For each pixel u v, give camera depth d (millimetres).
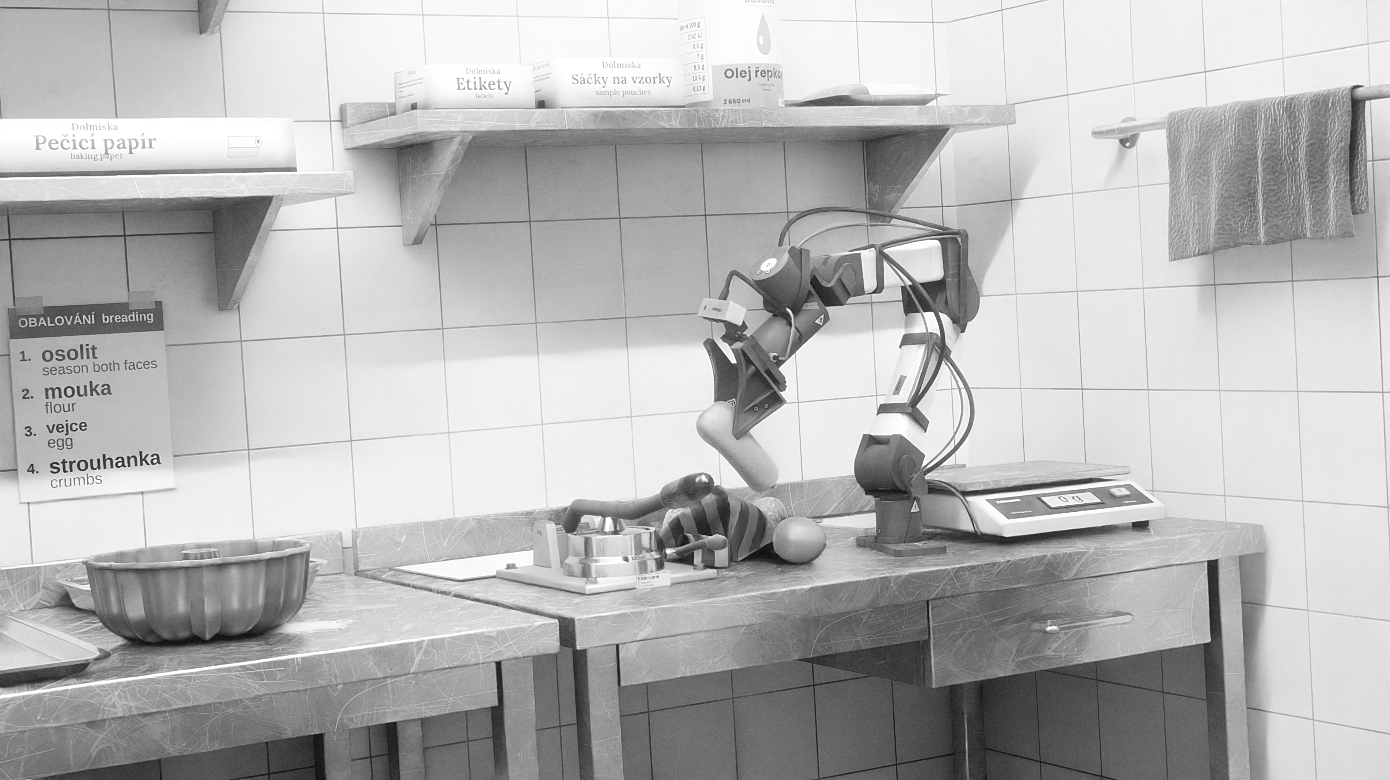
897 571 2832
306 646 2476
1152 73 3302
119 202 2799
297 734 2454
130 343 3042
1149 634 3060
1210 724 3155
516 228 3335
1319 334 3052
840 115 3294
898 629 2854
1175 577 3083
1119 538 3052
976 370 3722
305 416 3172
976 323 3713
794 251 2893
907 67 3687
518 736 2582
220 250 3080
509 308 3330
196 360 3093
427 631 2538
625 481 3430
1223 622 3123
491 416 3317
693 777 3495
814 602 2754
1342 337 3017
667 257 3464
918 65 3698
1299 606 3121
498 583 2943
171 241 3074
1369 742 3028
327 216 3186
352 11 3203
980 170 3674
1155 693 3393
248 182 2824
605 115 3099
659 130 3167
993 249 3659
